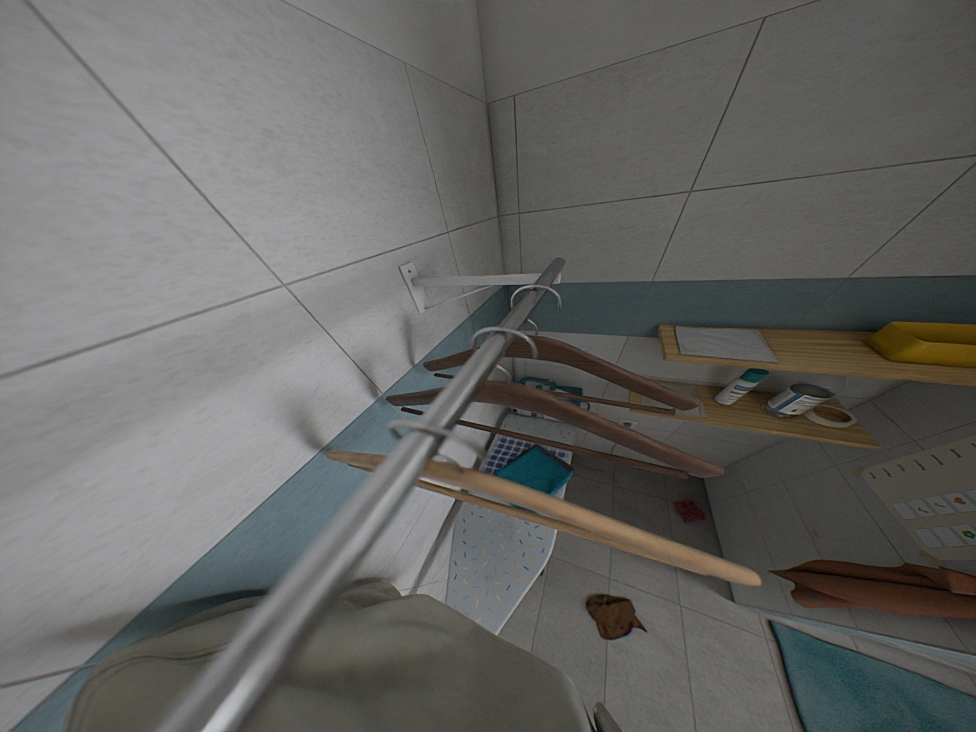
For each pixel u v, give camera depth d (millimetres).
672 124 476
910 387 704
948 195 441
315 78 251
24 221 142
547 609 1174
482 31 461
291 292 275
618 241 664
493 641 484
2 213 136
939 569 538
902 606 556
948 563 567
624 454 1654
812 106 414
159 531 221
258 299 248
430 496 714
